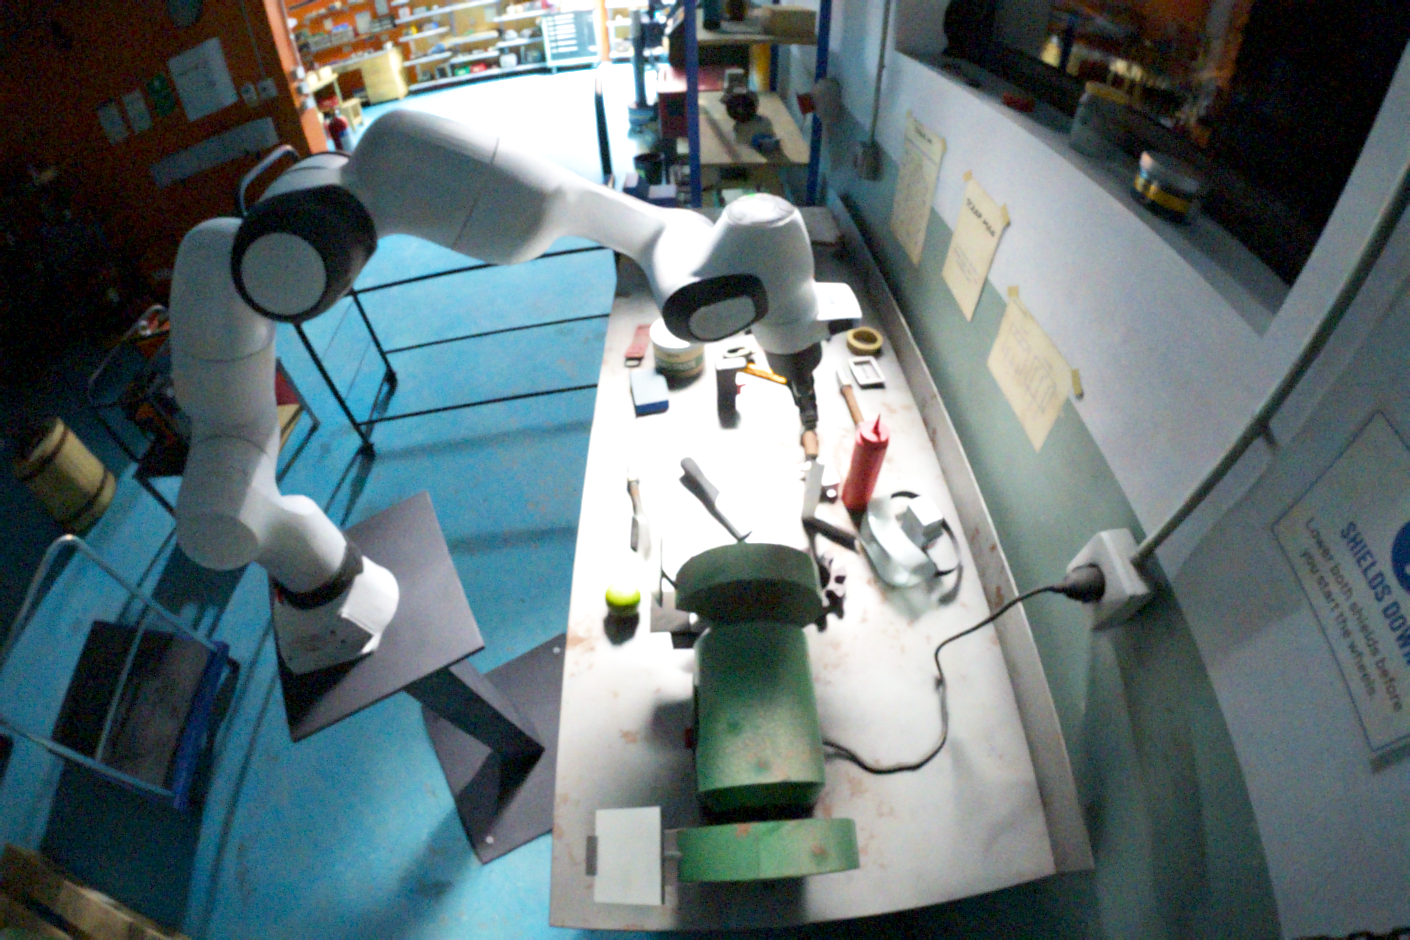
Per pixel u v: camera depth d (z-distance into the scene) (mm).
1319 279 263
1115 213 497
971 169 810
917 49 1040
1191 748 395
